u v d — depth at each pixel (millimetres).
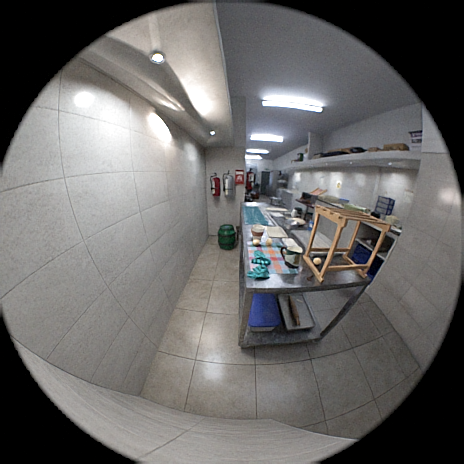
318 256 758
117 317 555
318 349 843
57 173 237
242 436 190
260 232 920
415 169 764
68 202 309
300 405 473
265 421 376
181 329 1110
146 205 863
